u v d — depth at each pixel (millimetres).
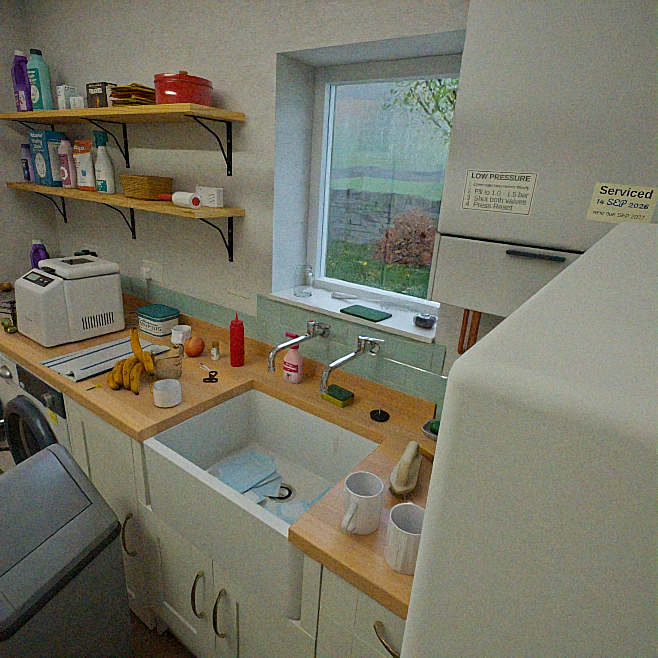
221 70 1518
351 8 1195
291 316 1598
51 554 1060
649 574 53
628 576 55
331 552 858
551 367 60
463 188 847
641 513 52
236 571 1099
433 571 73
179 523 1216
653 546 52
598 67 683
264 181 1524
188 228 1828
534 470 58
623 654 57
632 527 53
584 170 726
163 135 1779
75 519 1138
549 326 78
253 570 1050
